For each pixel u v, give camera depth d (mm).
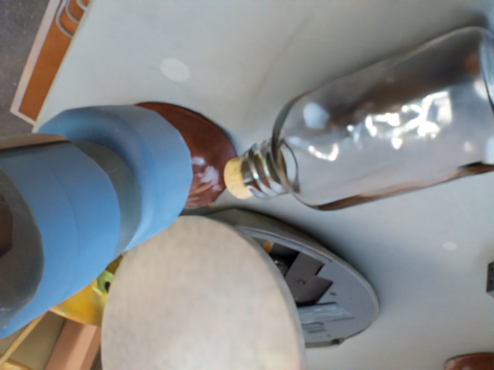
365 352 364
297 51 186
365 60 181
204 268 259
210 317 252
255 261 242
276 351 228
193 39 194
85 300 321
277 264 282
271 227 258
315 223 261
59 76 228
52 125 89
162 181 90
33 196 58
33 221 54
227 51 194
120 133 87
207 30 189
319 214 255
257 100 209
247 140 228
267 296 235
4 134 1733
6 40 1383
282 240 258
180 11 185
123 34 200
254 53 192
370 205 240
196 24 188
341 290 283
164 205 93
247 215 263
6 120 1668
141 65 210
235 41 190
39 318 1902
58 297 64
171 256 274
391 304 304
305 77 194
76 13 1245
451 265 259
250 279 242
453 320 301
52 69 1419
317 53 184
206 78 207
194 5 182
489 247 241
